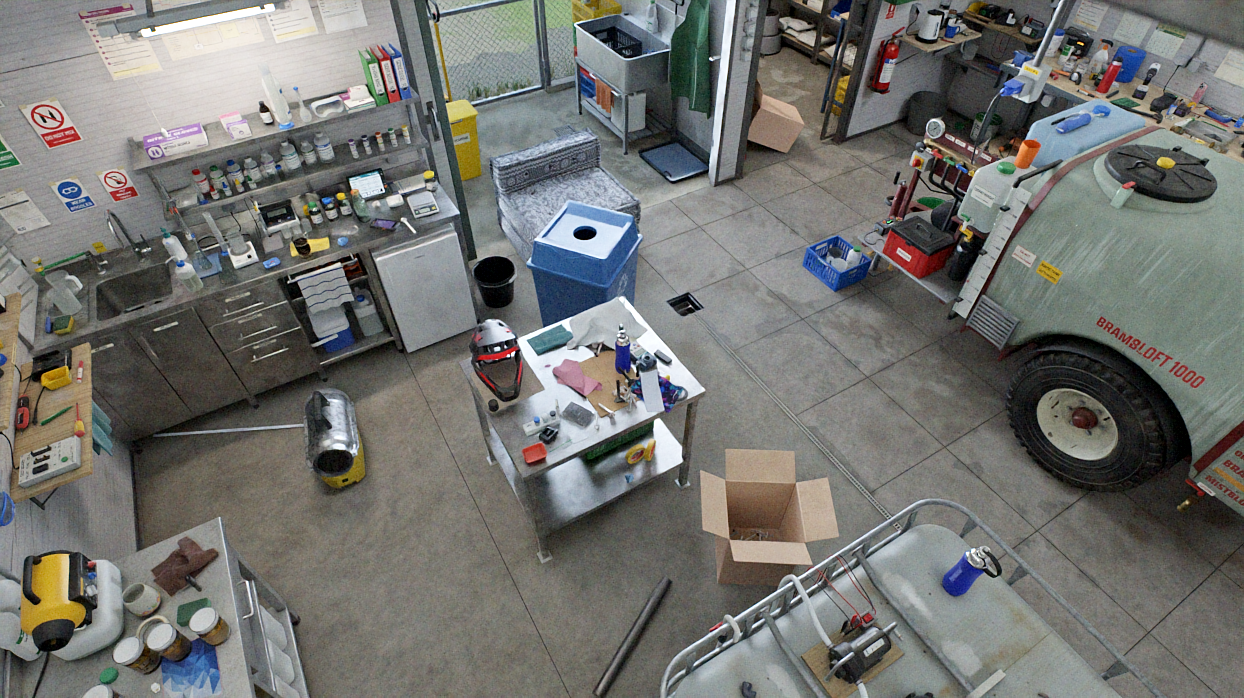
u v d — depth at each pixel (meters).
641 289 4.552
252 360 3.602
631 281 3.969
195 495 3.451
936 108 5.734
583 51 5.769
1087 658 2.828
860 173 5.554
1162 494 3.385
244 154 3.414
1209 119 4.366
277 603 2.804
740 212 5.174
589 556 3.197
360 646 2.909
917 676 1.815
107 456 3.310
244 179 3.406
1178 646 2.852
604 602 3.039
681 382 2.918
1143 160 2.791
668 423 3.751
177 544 2.312
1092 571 3.103
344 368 4.071
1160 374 2.773
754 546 2.731
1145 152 2.916
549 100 6.544
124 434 3.485
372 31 3.350
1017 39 5.482
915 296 4.473
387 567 3.167
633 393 2.860
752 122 5.414
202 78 3.096
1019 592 3.040
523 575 3.133
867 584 2.002
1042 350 3.228
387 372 4.045
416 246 3.632
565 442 2.701
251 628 2.477
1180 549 3.170
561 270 3.588
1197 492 2.889
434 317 4.018
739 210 5.193
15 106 2.792
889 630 1.829
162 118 3.115
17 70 2.719
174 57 2.979
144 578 2.224
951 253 3.889
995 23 5.411
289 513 3.374
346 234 3.541
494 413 2.809
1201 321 2.649
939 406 3.812
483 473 3.532
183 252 3.392
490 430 3.423
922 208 4.364
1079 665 1.795
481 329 2.871
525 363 3.006
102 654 2.048
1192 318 2.668
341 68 3.388
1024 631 1.862
